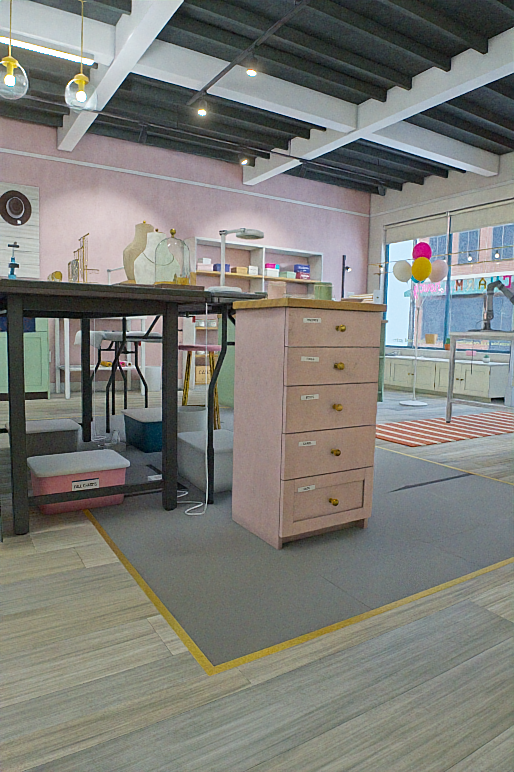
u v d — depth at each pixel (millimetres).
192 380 6418
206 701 1016
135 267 2076
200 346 3356
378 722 966
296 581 1536
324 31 3698
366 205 8030
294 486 1743
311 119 4757
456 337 4308
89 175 5820
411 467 2906
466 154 5817
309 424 1749
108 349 4106
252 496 1893
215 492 2370
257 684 1072
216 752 887
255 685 1068
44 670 1092
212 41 3697
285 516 1736
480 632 1274
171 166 6317
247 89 4286
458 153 5744
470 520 2073
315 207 7521
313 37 3774
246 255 6986
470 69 3847
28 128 5433
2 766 836
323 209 7600
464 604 1411
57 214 5686
